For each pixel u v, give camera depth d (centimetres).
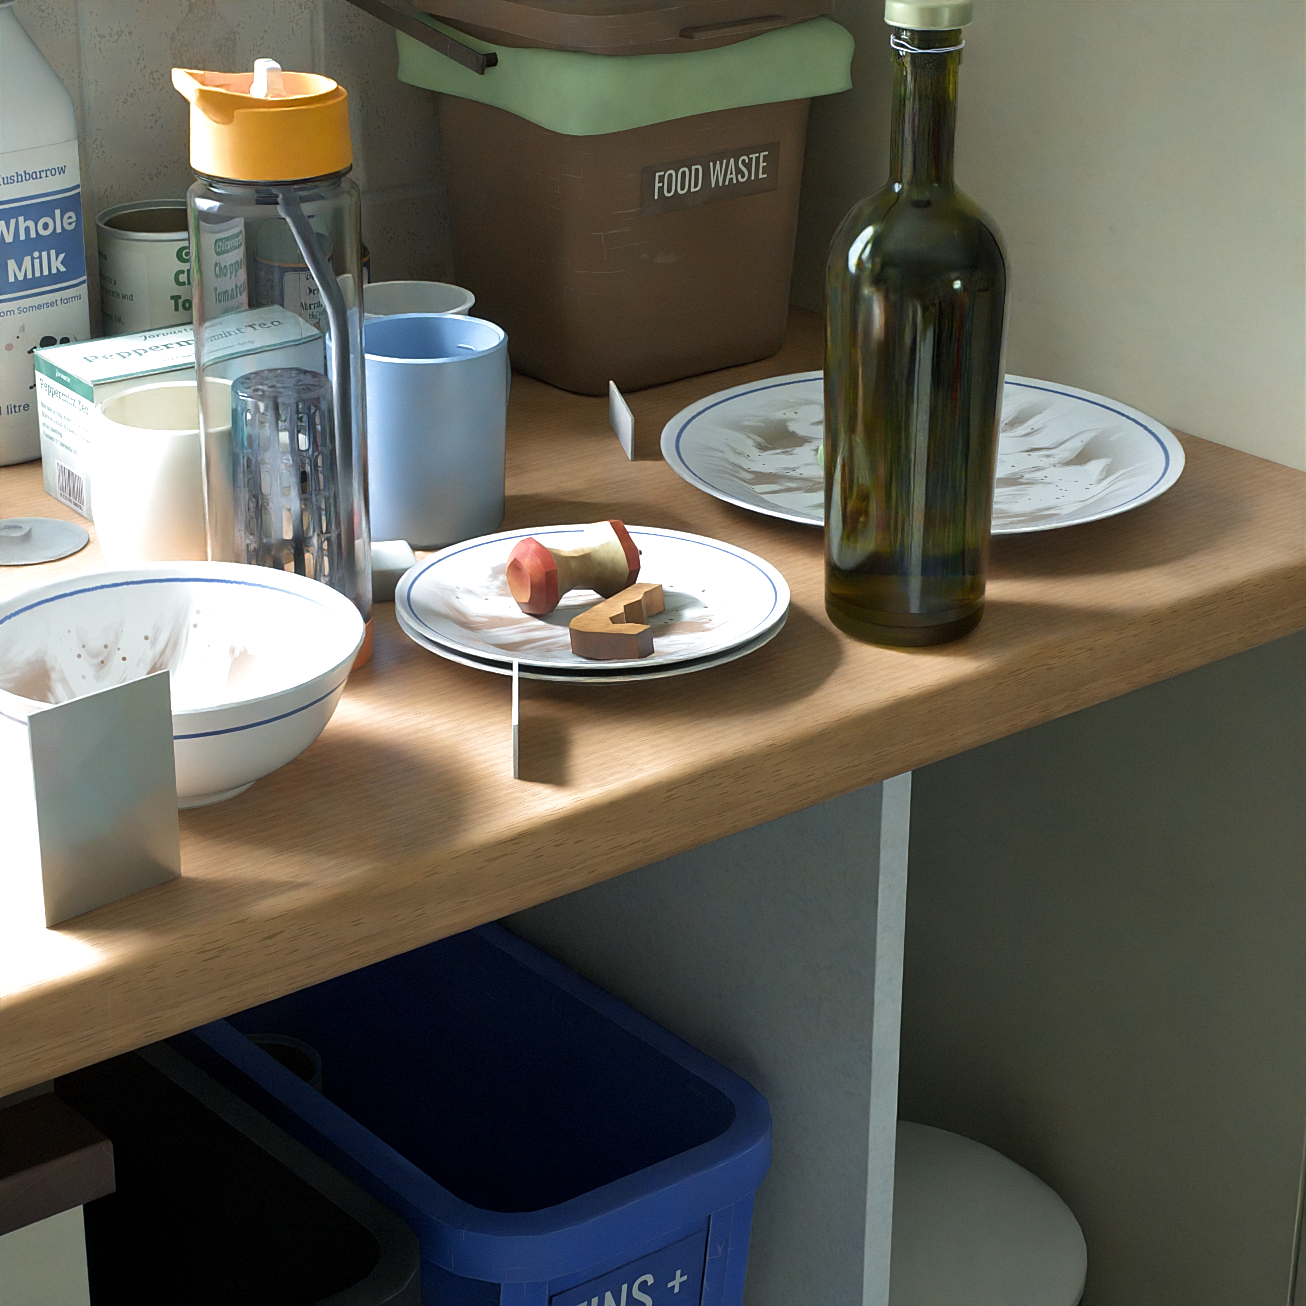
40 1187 107.1
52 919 109.2
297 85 125.9
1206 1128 174.2
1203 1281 177.5
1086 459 156.0
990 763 181.3
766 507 145.0
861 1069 143.3
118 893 111.0
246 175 121.6
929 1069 192.9
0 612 122.0
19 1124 109.5
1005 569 143.3
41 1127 109.3
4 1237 110.0
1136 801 172.3
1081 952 179.0
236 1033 151.9
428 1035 167.0
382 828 116.9
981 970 186.5
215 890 111.9
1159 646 138.9
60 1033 105.7
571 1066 156.6
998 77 167.2
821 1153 147.4
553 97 158.7
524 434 161.7
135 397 138.7
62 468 150.1
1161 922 173.1
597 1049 154.6
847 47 167.4
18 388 154.8
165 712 110.2
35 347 154.7
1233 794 166.3
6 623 122.1
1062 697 135.5
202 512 133.9
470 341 148.2
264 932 110.3
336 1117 144.5
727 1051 151.5
